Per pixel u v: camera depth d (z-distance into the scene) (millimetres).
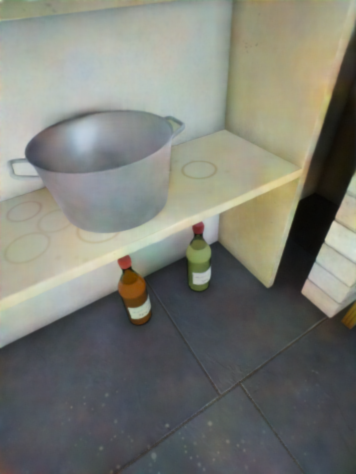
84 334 806
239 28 580
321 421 616
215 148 674
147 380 702
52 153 504
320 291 782
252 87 612
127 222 454
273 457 576
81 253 436
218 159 632
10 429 642
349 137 1017
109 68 521
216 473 563
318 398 650
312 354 724
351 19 413
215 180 568
